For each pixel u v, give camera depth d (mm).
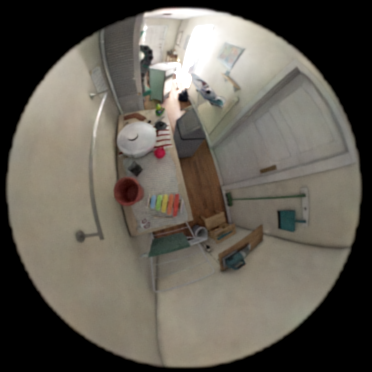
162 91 1435
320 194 292
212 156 1897
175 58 1652
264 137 824
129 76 422
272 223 856
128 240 562
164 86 1306
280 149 680
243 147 1194
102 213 365
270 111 601
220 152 1734
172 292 557
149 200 639
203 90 1007
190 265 917
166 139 788
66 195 166
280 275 333
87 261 167
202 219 1579
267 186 893
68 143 170
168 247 596
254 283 413
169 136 799
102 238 206
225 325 171
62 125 119
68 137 164
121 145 604
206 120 1710
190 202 1652
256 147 975
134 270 454
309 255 255
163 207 657
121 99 622
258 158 996
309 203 409
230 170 1611
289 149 572
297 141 463
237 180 1482
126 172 670
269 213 900
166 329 193
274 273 389
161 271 875
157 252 546
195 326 212
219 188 1840
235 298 360
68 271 77
